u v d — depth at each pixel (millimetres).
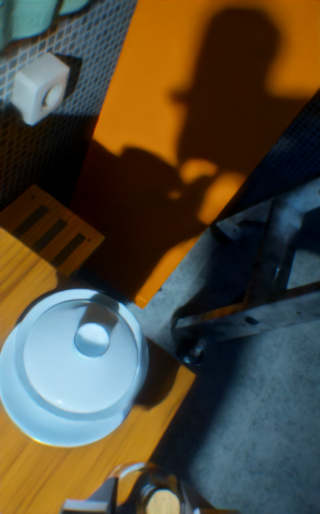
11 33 471
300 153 1784
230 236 1561
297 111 687
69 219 970
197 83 740
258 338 1474
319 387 1466
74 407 340
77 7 538
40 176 1071
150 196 962
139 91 806
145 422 423
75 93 936
